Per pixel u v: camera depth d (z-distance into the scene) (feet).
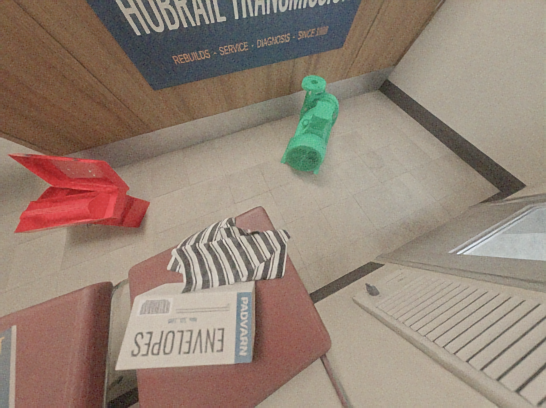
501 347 0.745
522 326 0.785
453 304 1.071
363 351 1.104
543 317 0.792
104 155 2.910
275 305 0.960
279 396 1.050
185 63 2.107
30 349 0.869
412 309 1.158
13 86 1.710
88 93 2.017
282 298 0.976
